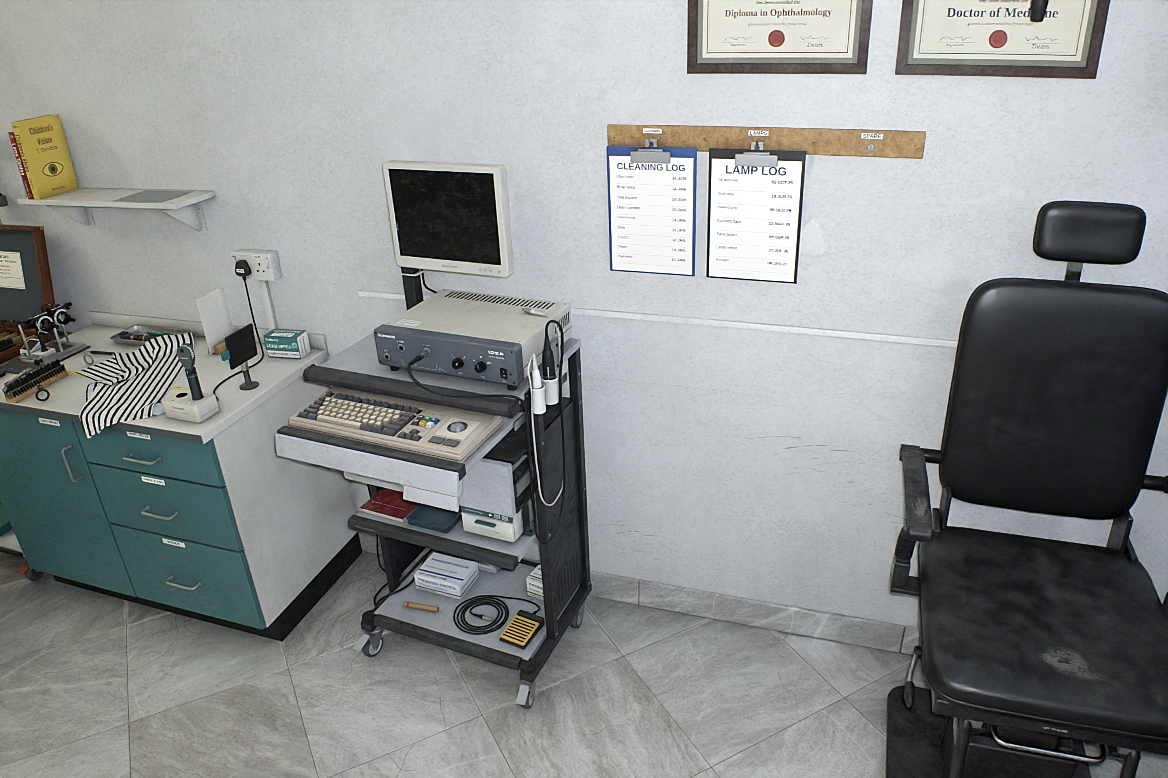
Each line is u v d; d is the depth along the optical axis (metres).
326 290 2.484
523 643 2.263
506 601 2.451
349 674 2.391
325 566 2.707
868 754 2.070
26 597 2.738
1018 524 2.105
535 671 2.214
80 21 2.340
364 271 2.409
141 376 2.438
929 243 1.873
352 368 2.058
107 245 2.697
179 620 2.620
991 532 1.907
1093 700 1.442
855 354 2.047
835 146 1.835
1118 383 1.730
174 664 2.442
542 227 2.166
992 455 1.869
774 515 2.330
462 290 2.330
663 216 2.020
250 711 2.271
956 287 1.896
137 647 2.510
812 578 2.384
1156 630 1.583
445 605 2.444
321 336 2.549
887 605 2.343
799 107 1.834
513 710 2.252
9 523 2.877
